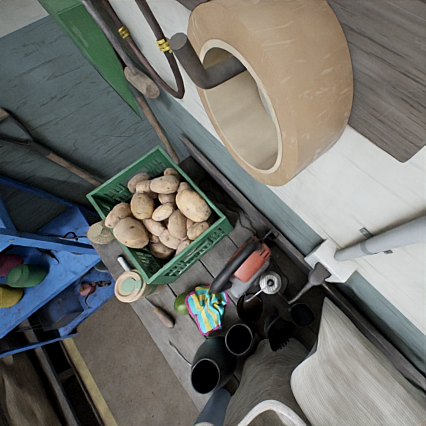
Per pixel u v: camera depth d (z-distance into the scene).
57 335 1.301
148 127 1.132
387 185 0.167
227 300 0.672
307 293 0.677
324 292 0.659
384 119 0.108
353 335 0.351
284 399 0.281
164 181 0.622
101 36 0.353
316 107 0.094
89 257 1.023
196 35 0.103
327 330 0.325
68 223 1.086
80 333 1.409
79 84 0.804
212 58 0.117
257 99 0.167
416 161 0.133
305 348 0.596
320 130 0.104
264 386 0.325
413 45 0.079
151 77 0.542
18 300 0.945
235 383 0.599
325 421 0.269
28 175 0.896
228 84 0.144
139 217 0.601
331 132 0.114
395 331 0.443
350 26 0.090
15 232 0.673
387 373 0.328
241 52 0.087
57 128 0.852
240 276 0.501
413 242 0.164
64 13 0.308
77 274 0.998
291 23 0.082
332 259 0.351
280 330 0.434
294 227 0.486
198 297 0.642
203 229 0.637
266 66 0.081
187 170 0.845
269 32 0.078
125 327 1.415
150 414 1.252
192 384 0.481
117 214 0.589
